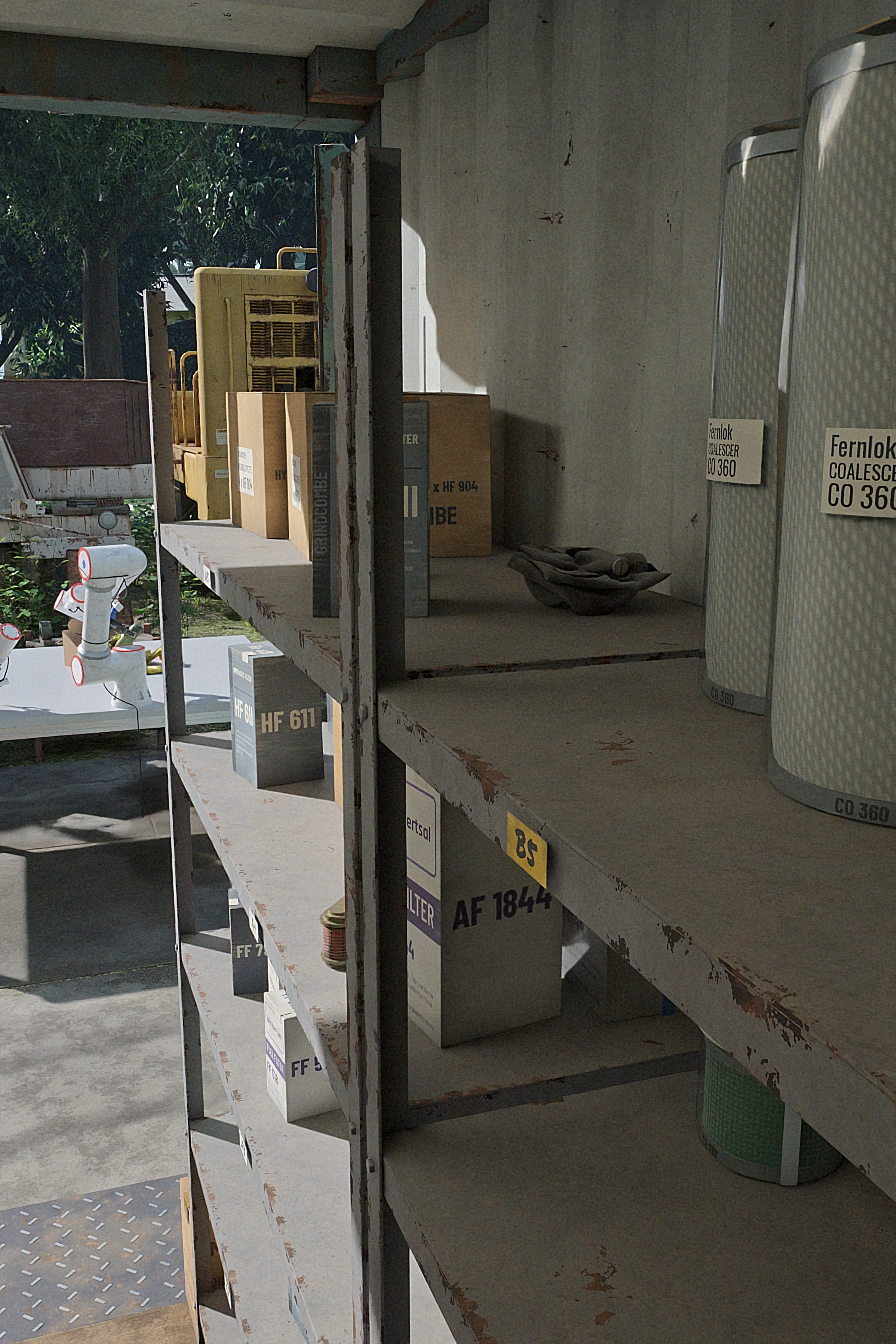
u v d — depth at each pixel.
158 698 4.707
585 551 1.268
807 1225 0.883
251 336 9.166
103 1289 2.583
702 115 1.199
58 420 8.315
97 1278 2.615
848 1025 0.417
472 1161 0.957
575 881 0.586
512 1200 0.910
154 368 2.022
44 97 2.011
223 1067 1.794
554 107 1.579
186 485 10.300
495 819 0.680
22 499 7.718
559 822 0.614
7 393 8.173
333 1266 1.382
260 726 1.844
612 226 1.408
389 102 2.102
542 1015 1.170
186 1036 2.277
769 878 0.543
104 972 4.017
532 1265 0.843
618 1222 0.886
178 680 2.139
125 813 5.536
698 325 1.233
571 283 1.493
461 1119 1.012
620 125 1.381
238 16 1.956
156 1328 2.476
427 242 1.965
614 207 1.403
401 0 1.864
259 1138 1.620
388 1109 0.993
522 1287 0.822
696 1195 0.916
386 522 0.893
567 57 1.534
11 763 6.306
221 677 5.056
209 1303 2.362
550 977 1.166
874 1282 0.826
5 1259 2.676
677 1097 1.044
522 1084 1.064
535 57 1.591
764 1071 0.444
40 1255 2.688
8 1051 3.531
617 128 1.384
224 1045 1.851
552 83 1.579
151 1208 2.845
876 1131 0.386
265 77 2.113
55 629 8.115
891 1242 0.865
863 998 0.435
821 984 0.446
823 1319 0.793
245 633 9.734
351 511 0.907
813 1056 0.415
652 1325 0.788
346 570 0.925
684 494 1.282
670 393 1.360
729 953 0.470
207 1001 1.985
